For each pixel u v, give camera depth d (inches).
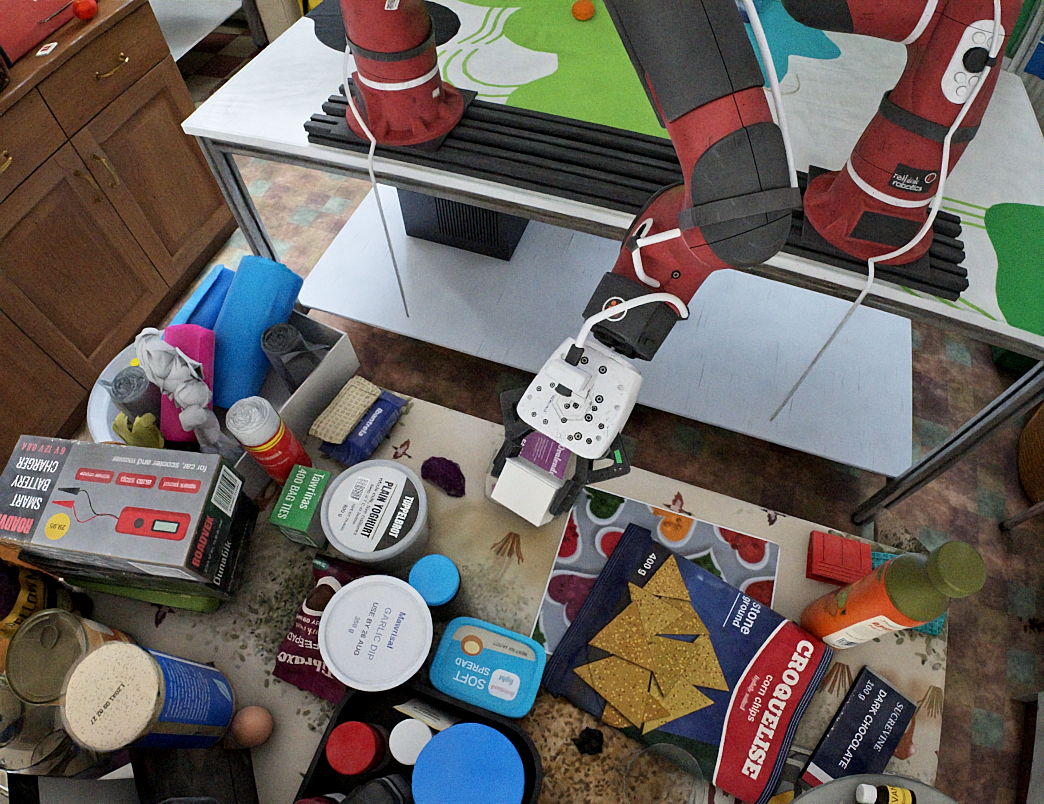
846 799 20.57
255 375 30.14
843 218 33.40
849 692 24.59
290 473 27.06
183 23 99.85
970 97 24.99
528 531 28.81
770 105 44.22
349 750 20.36
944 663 25.37
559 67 46.59
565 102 43.94
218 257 80.44
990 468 63.74
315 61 47.52
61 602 24.28
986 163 41.44
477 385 69.49
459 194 41.13
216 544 22.91
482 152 38.41
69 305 59.48
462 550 28.32
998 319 33.34
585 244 68.82
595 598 26.66
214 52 110.68
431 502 29.58
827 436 55.76
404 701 24.70
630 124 42.51
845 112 44.09
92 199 58.13
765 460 64.47
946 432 66.21
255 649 25.87
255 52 109.96
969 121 26.89
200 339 27.44
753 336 61.91
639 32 16.14
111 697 18.59
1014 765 47.56
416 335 61.92
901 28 25.99
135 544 20.99
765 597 27.08
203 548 21.96
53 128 51.06
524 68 46.49
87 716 18.27
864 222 32.20
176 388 24.64
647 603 26.14
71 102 51.88
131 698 18.62
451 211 63.71
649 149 38.62
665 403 57.64
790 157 17.98
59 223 55.30
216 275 30.54
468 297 64.62
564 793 23.03
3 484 22.12
